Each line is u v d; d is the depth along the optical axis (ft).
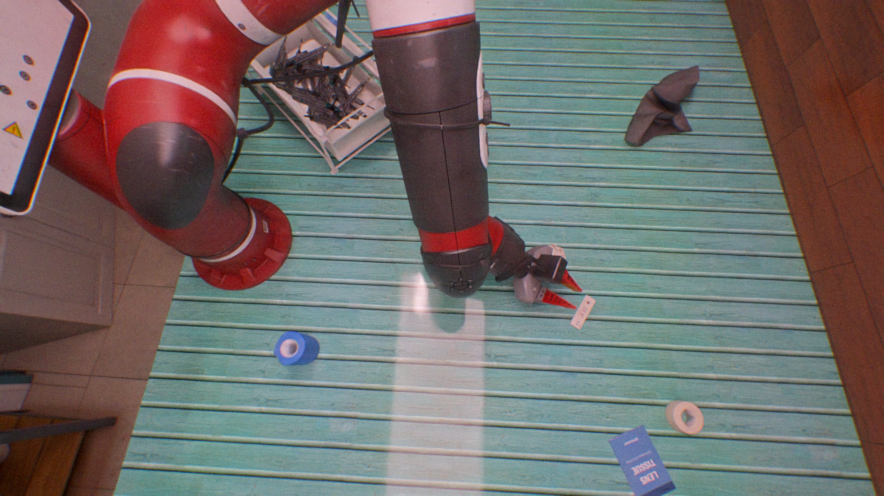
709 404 2.057
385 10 0.838
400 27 0.854
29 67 1.092
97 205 5.333
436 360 2.153
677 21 3.060
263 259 2.317
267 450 2.001
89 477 4.433
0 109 1.008
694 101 2.777
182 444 2.016
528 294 1.964
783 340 2.172
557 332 2.201
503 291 2.290
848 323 2.067
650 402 2.064
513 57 2.944
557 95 2.809
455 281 1.371
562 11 3.114
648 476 1.929
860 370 1.998
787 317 2.218
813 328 2.194
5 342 4.575
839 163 2.153
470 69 0.925
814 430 2.007
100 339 4.994
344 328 2.222
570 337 2.190
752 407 2.050
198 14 1.398
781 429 2.011
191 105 1.339
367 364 2.150
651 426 2.022
